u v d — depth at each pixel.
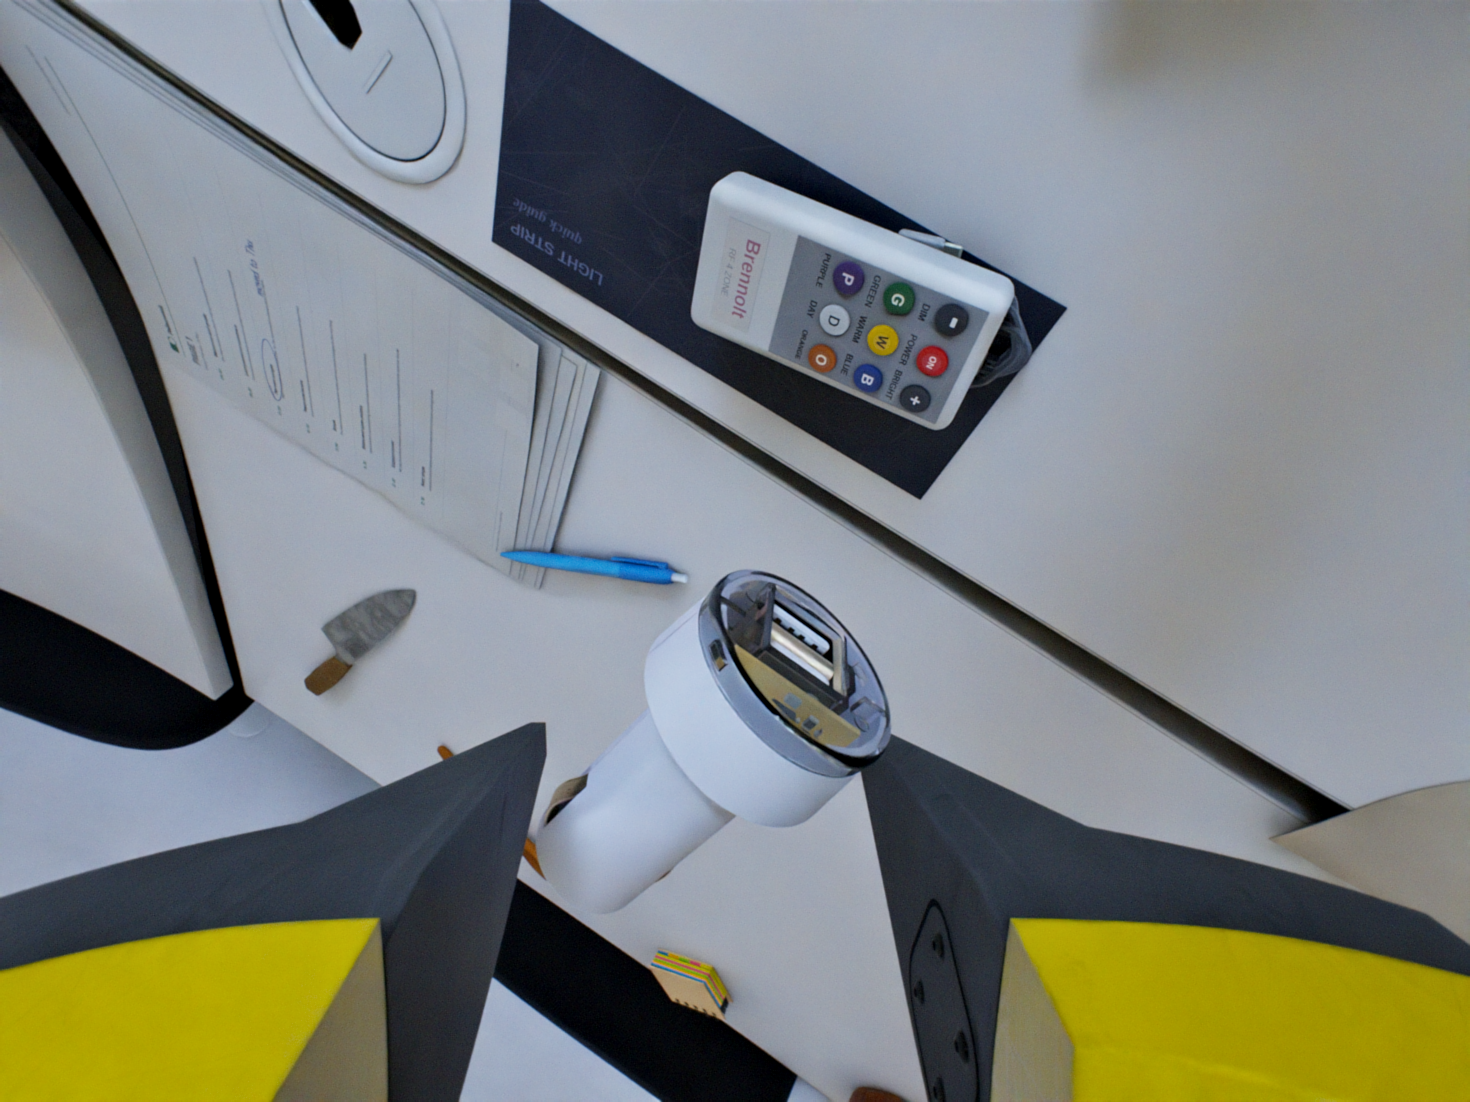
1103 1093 0.056
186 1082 0.053
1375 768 0.340
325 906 0.068
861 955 0.686
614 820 0.114
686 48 0.280
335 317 0.457
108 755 1.903
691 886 0.758
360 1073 0.062
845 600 0.426
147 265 0.507
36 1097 0.054
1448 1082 0.058
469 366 0.431
